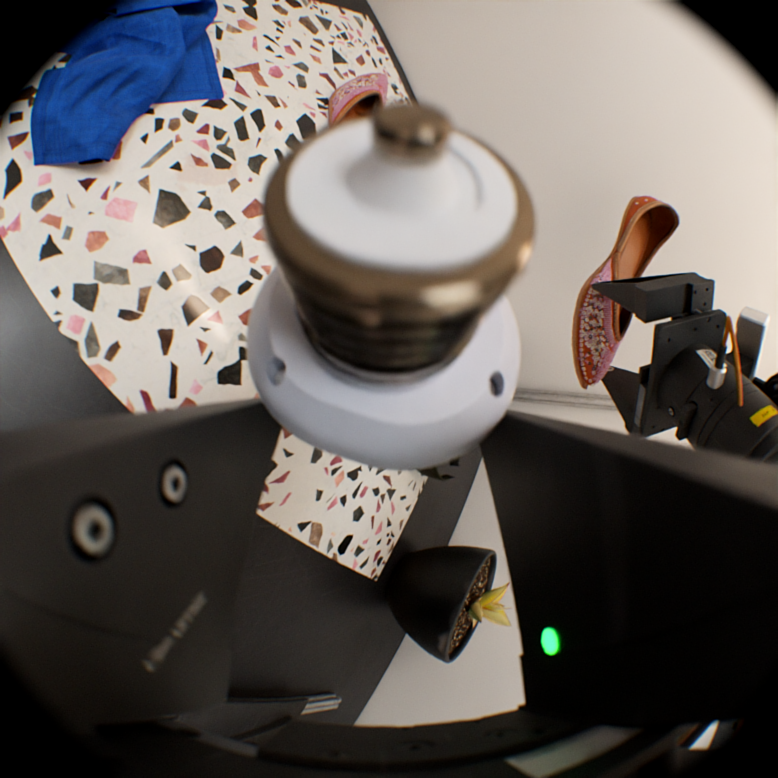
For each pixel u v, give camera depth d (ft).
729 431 0.327
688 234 1.067
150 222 0.459
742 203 0.707
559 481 0.166
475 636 1.491
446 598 1.102
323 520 1.002
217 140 0.527
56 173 0.234
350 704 1.181
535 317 2.098
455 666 1.383
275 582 0.827
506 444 0.252
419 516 1.614
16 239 0.209
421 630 1.092
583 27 0.535
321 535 0.995
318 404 0.198
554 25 0.597
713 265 1.073
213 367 0.654
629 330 1.744
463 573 1.175
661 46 0.389
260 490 0.250
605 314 0.767
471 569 1.185
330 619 1.047
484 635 1.476
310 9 0.544
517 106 1.074
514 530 0.218
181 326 0.573
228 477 0.189
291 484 0.880
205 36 0.335
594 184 1.210
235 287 0.676
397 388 0.181
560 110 0.985
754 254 0.828
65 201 0.278
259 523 0.786
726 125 0.481
